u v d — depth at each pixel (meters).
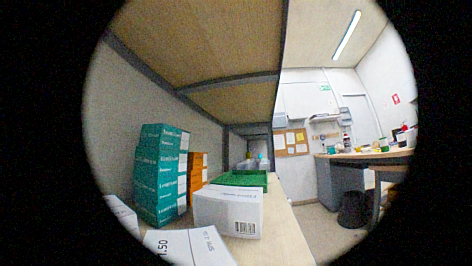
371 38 1.137
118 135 0.138
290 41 1.685
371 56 1.402
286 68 2.388
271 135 0.771
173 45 0.185
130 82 0.173
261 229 0.122
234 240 0.102
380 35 0.949
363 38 1.223
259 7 0.134
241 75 0.304
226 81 0.306
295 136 1.777
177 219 0.130
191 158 0.250
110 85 0.119
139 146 0.147
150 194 0.112
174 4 0.105
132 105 0.182
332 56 1.882
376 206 0.345
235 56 0.243
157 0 0.086
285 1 0.112
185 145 0.218
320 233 0.590
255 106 0.536
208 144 0.571
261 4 0.129
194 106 0.465
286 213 0.174
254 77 0.295
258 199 0.140
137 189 0.113
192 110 0.457
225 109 0.558
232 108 0.549
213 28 0.168
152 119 0.245
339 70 2.151
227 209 0.132
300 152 1.659
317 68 2.264
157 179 0.123
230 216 0.126
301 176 1.512
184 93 0.349
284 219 0.153
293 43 1.721
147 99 0.230
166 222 0.106
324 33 1.406
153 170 0.129
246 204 0.131
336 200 0.903
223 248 0.055
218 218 0.127
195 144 0.452
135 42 0.142
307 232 0.669
